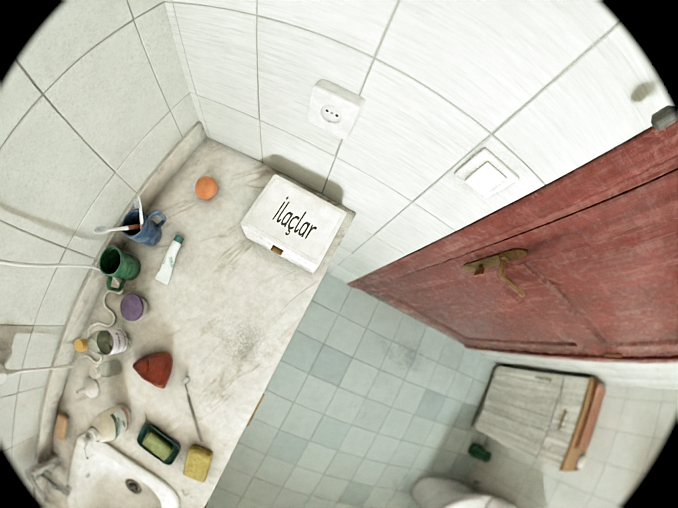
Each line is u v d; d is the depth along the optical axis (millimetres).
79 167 293
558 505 637
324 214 549
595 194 244
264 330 565
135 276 506
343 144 457
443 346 1563
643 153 134
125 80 281
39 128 174
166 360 468
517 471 1060
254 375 537
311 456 1236
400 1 174
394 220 628
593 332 555
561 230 348
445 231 557
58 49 126
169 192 576
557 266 439
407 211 564
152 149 467
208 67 372
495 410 1332
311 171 597
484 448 1357
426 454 1375
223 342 538
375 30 222
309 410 1301
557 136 217
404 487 1290
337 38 251
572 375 1007
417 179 451
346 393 1367
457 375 1543
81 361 428
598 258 335
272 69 341
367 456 1301
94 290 455
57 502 252
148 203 541
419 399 1450
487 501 980
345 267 1211
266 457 1180
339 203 674
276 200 531
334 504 1178
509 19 135
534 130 233
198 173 604
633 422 539
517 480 1010
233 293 566
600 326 502
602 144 177
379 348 1466
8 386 203
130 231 479
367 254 928
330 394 1347
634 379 583
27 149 170
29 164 185
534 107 207
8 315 210
